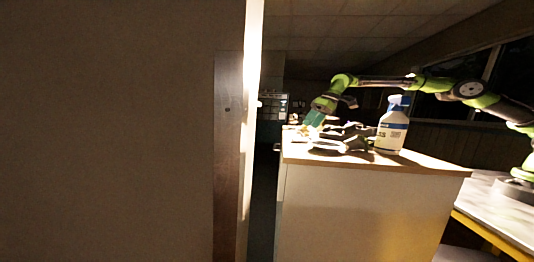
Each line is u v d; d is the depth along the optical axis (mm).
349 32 2442
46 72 236
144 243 290
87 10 210
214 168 240
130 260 303
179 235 277
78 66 229
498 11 1668
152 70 219
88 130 250
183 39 206
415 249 423
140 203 271
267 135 3402
